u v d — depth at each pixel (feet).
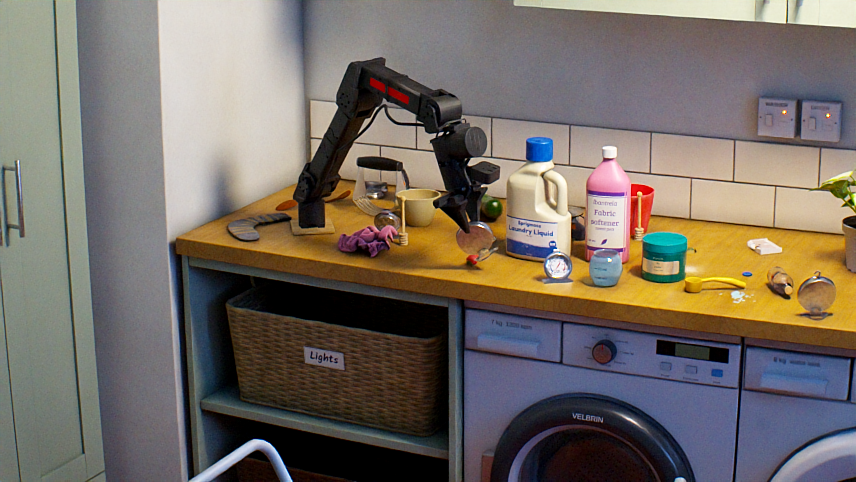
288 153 13.061
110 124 11.615
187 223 11.757
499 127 12.472
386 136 12.922
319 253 11.136
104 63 11.561
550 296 10.250
